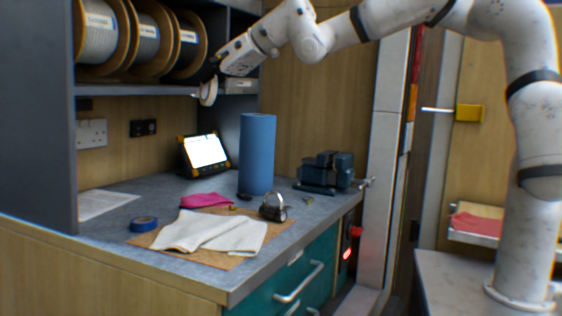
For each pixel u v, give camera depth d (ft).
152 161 4.798
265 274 2.663
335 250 4.401
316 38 2.826
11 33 2.900
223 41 4.252
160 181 4.513
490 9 2.347
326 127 5.099
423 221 4.441
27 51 2.847
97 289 2.824
